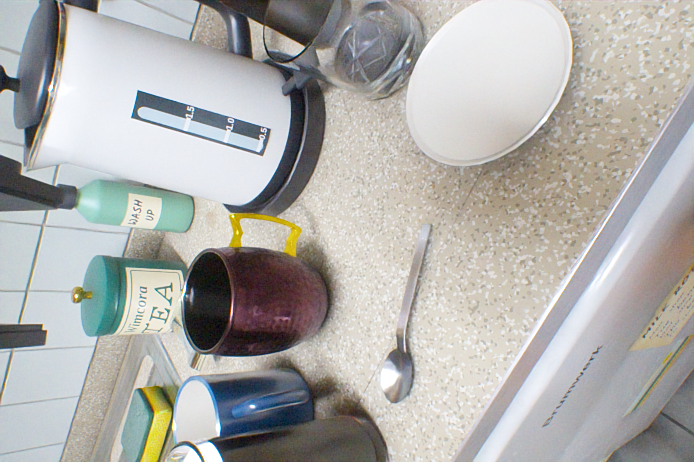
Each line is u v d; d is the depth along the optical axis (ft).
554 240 0.860
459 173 1.031
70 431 2.492
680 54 0.746
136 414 1.976
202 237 1.927
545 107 0.855
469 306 0.975
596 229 0.810
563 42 0.843
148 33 1.167
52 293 2.065
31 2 1.541
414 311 1.079
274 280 1.100
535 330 0.869
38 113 1.021
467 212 1.005
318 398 1.287
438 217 1.060
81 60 1.024
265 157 1.338
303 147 1.357
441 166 1.070
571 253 0.835
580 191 0.836
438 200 1.065
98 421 2.546
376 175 1.221
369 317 1.181
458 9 1.086
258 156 1.326
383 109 1.231
